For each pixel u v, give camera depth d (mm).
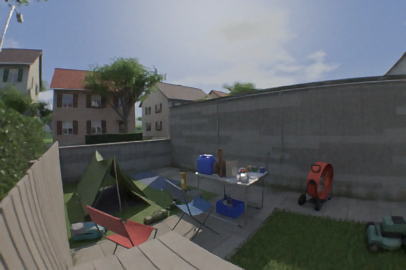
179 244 832
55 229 887
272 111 3584
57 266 547
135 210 2679
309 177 2491
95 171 3301
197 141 5284
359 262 979
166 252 755
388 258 818
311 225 1906
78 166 3921
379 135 2064
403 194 1649
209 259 705
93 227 1727
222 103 4547
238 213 2481
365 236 1260
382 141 2024
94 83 14222
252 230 2044
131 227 1501
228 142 4463
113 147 4735
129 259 666
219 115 4638
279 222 2088
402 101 1708
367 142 2232
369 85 2143
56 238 807
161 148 6019
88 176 3369
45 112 11267
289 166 3343
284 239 1735
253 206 2779
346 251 1167
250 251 1560
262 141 3784
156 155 5859
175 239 880
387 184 1910
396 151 1822
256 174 2455
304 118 3096
